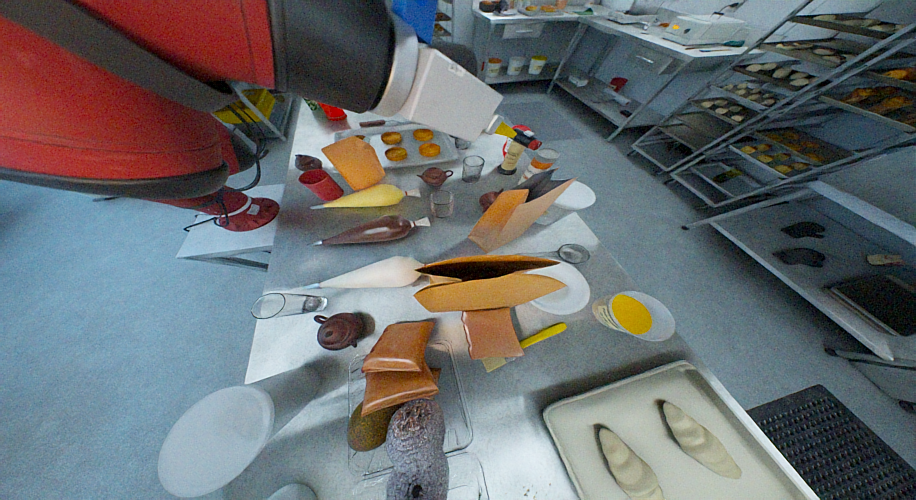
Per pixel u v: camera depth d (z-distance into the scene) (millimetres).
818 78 1164
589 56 2800
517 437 331
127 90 87
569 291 455
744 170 1794
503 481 304
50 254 1416
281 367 381
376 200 558
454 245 534
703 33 1523
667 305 1262
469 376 376
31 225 1551
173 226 1559
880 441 923
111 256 1412
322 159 729
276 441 326
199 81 97
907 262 1279
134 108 92
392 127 820
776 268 1220
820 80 1065
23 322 1172
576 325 427
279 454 318
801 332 1183
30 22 64
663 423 340
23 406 967
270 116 2060
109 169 104
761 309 1254
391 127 820
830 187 976
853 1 1218
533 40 2754
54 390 1001
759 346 1140
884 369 1009
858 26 995
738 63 1626
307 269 492
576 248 510
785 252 1257
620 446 309
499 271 478
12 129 81
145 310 1215
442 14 1965
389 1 2143
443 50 134
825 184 986
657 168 2007
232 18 80
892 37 892
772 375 1065
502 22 2072
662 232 1573
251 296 1267
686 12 1854
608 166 2017
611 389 365
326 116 872
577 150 2162
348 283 436
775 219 1433
